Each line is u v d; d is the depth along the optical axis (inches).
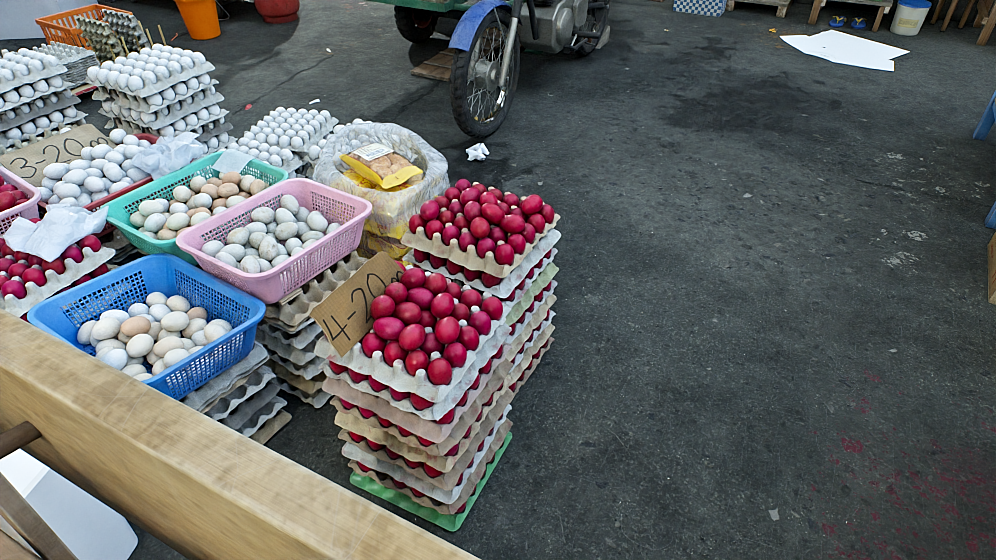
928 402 64.64
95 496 10.38
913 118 118.27
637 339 72.38
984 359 69.31
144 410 7.59
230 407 55.76
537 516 55.10
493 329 48.03
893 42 152.14
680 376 67.83
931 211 92.97
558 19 118.90
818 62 142.03
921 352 70.26
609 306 76.97
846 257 84.30
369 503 6.60
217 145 86.55
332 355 46.20
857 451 60.04
